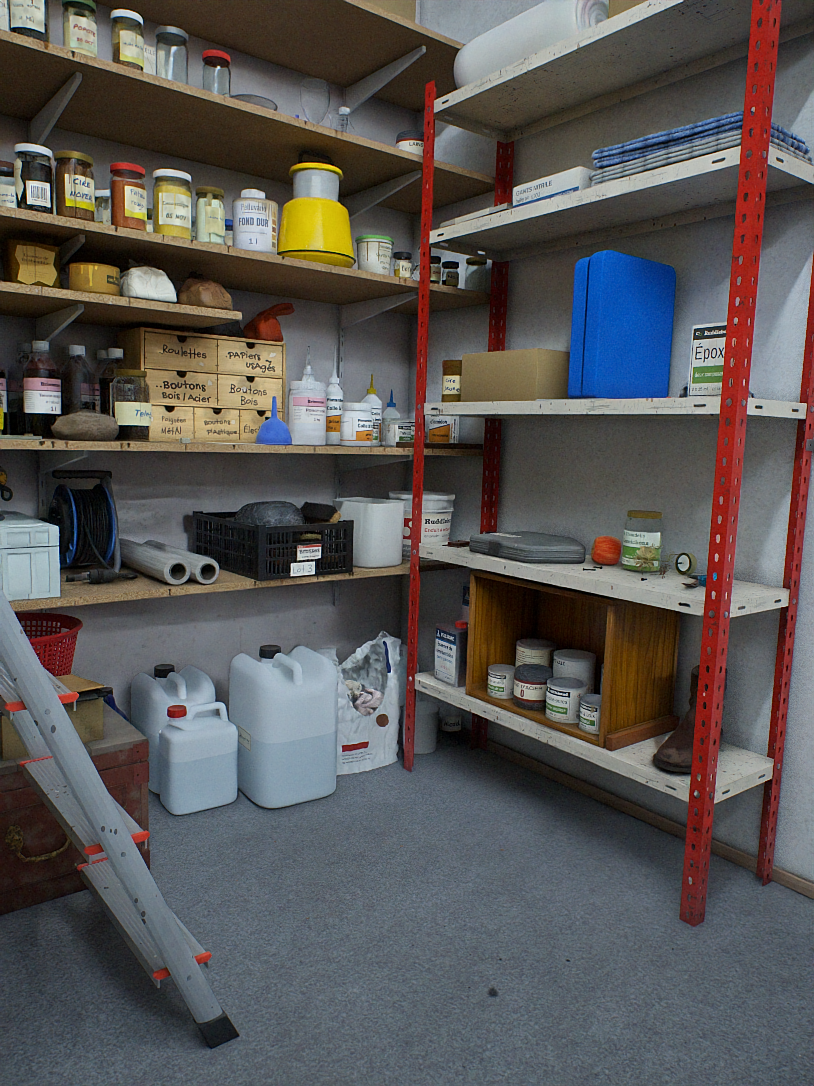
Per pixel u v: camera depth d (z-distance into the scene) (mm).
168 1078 1277
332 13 2138
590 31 1806
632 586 1804
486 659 2305
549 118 2302
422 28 2227
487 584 2272
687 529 2056
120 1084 1262
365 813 2193
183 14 2168
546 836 2097
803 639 1840
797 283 1806
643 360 1960
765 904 1816
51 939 1613
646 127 2085
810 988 1538
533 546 2087
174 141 2174
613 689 1921
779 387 1851
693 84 1976
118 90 1856
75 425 1851
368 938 1648
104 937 1624
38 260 1806
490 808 2246
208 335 2223
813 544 1810
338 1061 1322
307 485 2701
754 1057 1359
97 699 1794
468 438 2674
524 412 2025
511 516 2539
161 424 2176
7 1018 1395
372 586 2916
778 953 1641
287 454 2642
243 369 2300
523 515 2499
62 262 1934
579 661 2146
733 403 1587
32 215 1698
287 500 2662
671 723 2041
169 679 2342
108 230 1793
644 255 2110
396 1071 1305
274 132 2086
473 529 2679
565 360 2084
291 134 2096
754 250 1553
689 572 1965
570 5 1916
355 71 2475
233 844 2006
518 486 2508
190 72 2305
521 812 2228
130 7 2140
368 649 2558
